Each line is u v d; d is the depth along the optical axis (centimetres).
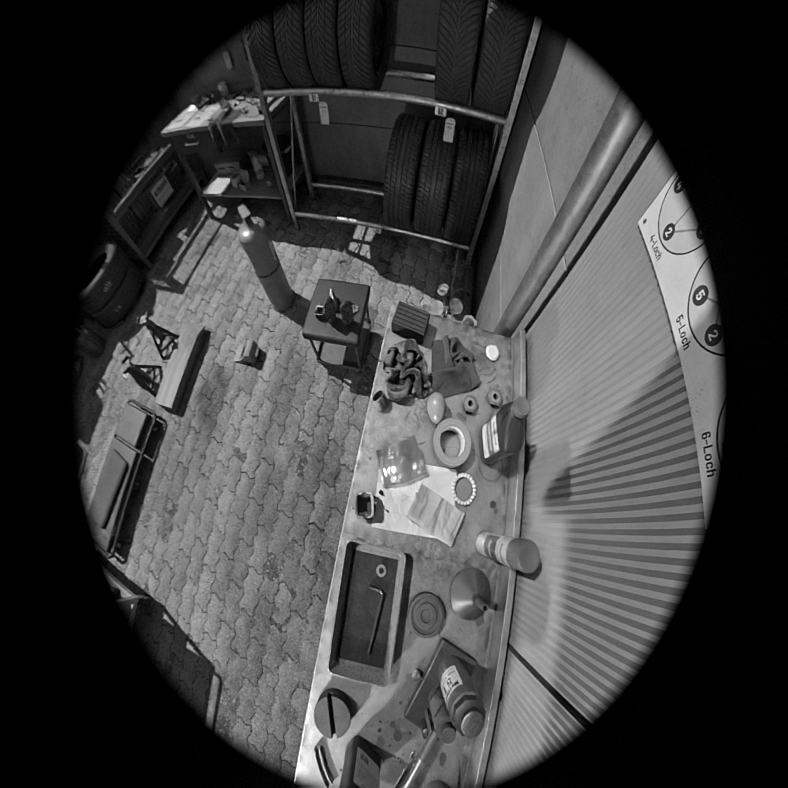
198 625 117.0
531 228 96.7
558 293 65.1
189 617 117.7
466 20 80.4
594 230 53.2
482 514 68.2
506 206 139.5
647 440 30.6
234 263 204.0
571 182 65.5
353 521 66.6
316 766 44.9
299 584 130.7
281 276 167.8
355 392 169.3
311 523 142.4
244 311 187.5
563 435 53.9
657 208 30.6
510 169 138.2
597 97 50.6
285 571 132.4
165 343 176.3
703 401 21.9
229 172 207.9
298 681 113.0
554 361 63.1
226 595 124.7
